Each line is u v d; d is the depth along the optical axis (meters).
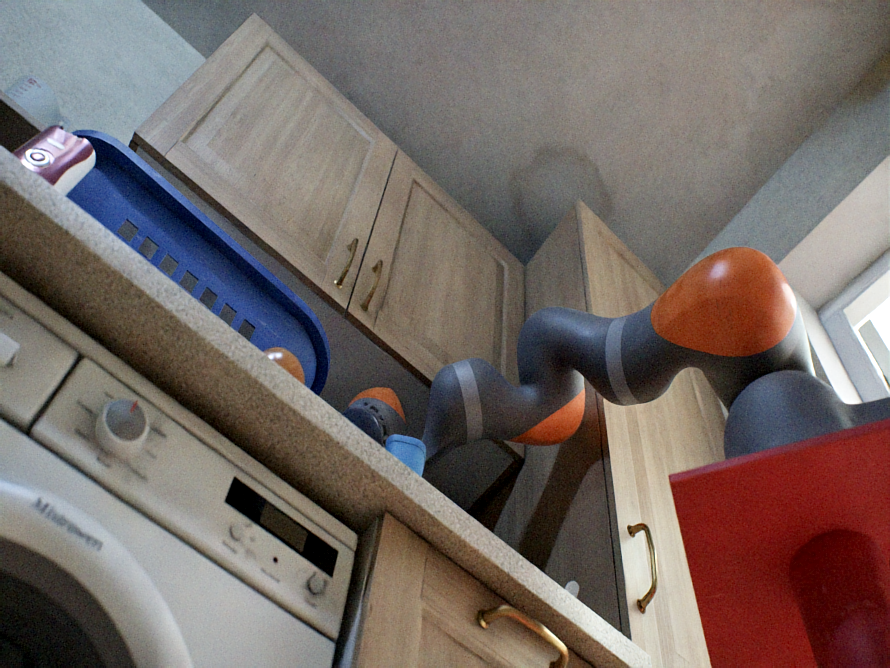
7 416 0.623
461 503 1.655
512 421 1.290
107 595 0.554
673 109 2.047
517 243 2.347
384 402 1.244
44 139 0.797
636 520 1.204
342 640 0.747
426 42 2.056
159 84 1.951
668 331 1.067
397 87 2.137
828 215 1.809
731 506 0.739
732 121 2.039
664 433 1.491
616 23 1.951
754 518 0.742
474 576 0.863
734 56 1.948
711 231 2.222
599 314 1.610
